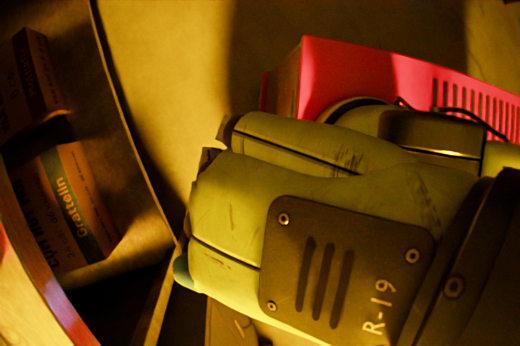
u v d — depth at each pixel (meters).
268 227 0.074
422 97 0.495
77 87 0.816
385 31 1.079
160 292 0.653
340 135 0.075
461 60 1.131
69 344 0.254
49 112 0.716
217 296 0.092
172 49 1.017
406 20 1.078
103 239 0.781
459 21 1.099
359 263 0.058
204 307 0.720
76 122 0.834
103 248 0.760
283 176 0.078
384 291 0.054
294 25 1.045
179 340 0.606
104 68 0.818
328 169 0.073
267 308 0.076
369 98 0.443
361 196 0.064
